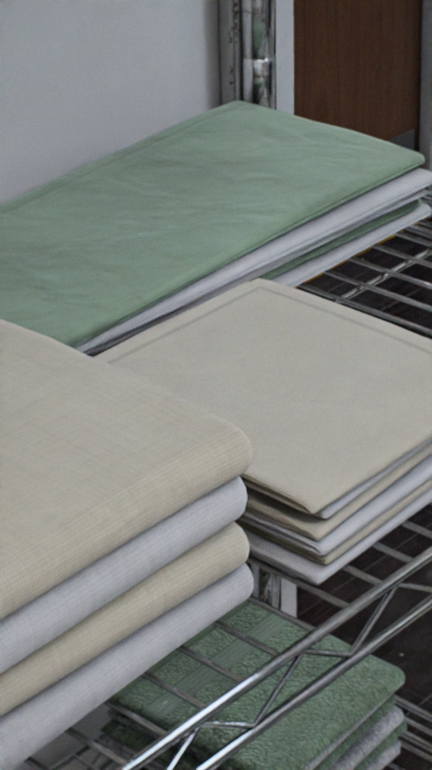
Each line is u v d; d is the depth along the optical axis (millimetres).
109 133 1393
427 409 1006
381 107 4690
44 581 812
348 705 1435
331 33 4471
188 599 905
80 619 840
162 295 1149
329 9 4441
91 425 897
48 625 821
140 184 1285
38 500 842
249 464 898
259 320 1096
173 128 1367
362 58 4582
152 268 1171
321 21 4432
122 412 907
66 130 1361
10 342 971
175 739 857
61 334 1098
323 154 1319
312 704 1436
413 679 3263
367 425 993
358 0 4511
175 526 874
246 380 1036
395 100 4724
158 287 1151
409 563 968
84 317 1117
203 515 885
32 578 807
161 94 1422
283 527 956
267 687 1454
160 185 1281
